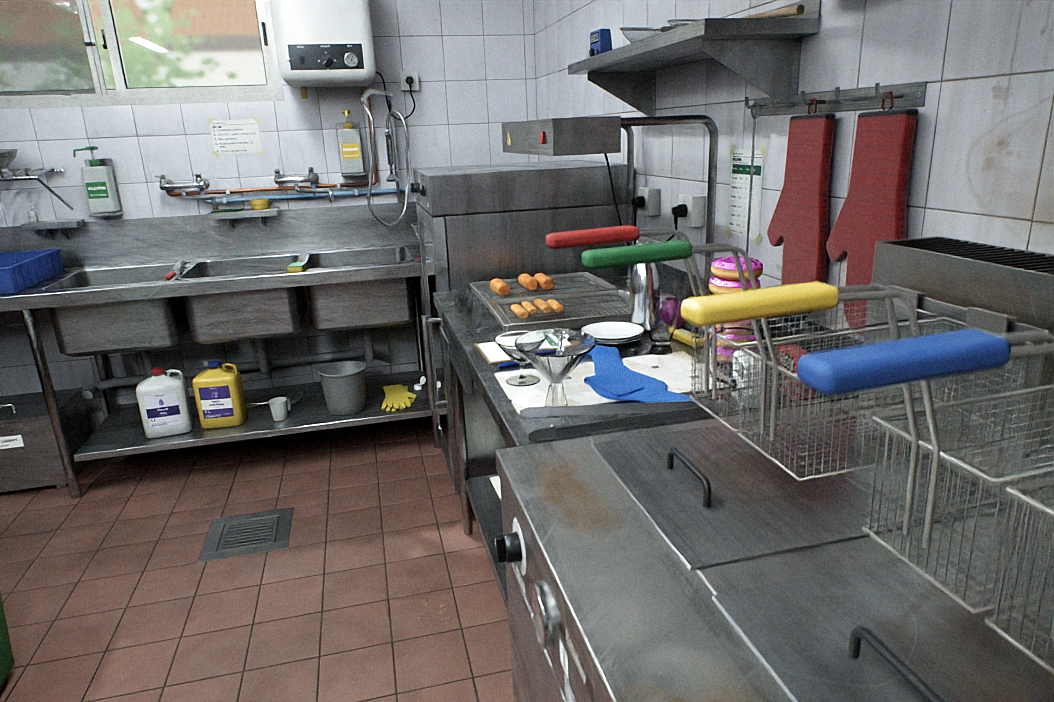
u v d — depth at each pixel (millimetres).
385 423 3523
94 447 2914
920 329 1002
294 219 3387
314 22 2883
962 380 947
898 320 1040
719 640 665
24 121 3018
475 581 2248
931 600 701
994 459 938
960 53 1082
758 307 510
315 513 2700
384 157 3411
